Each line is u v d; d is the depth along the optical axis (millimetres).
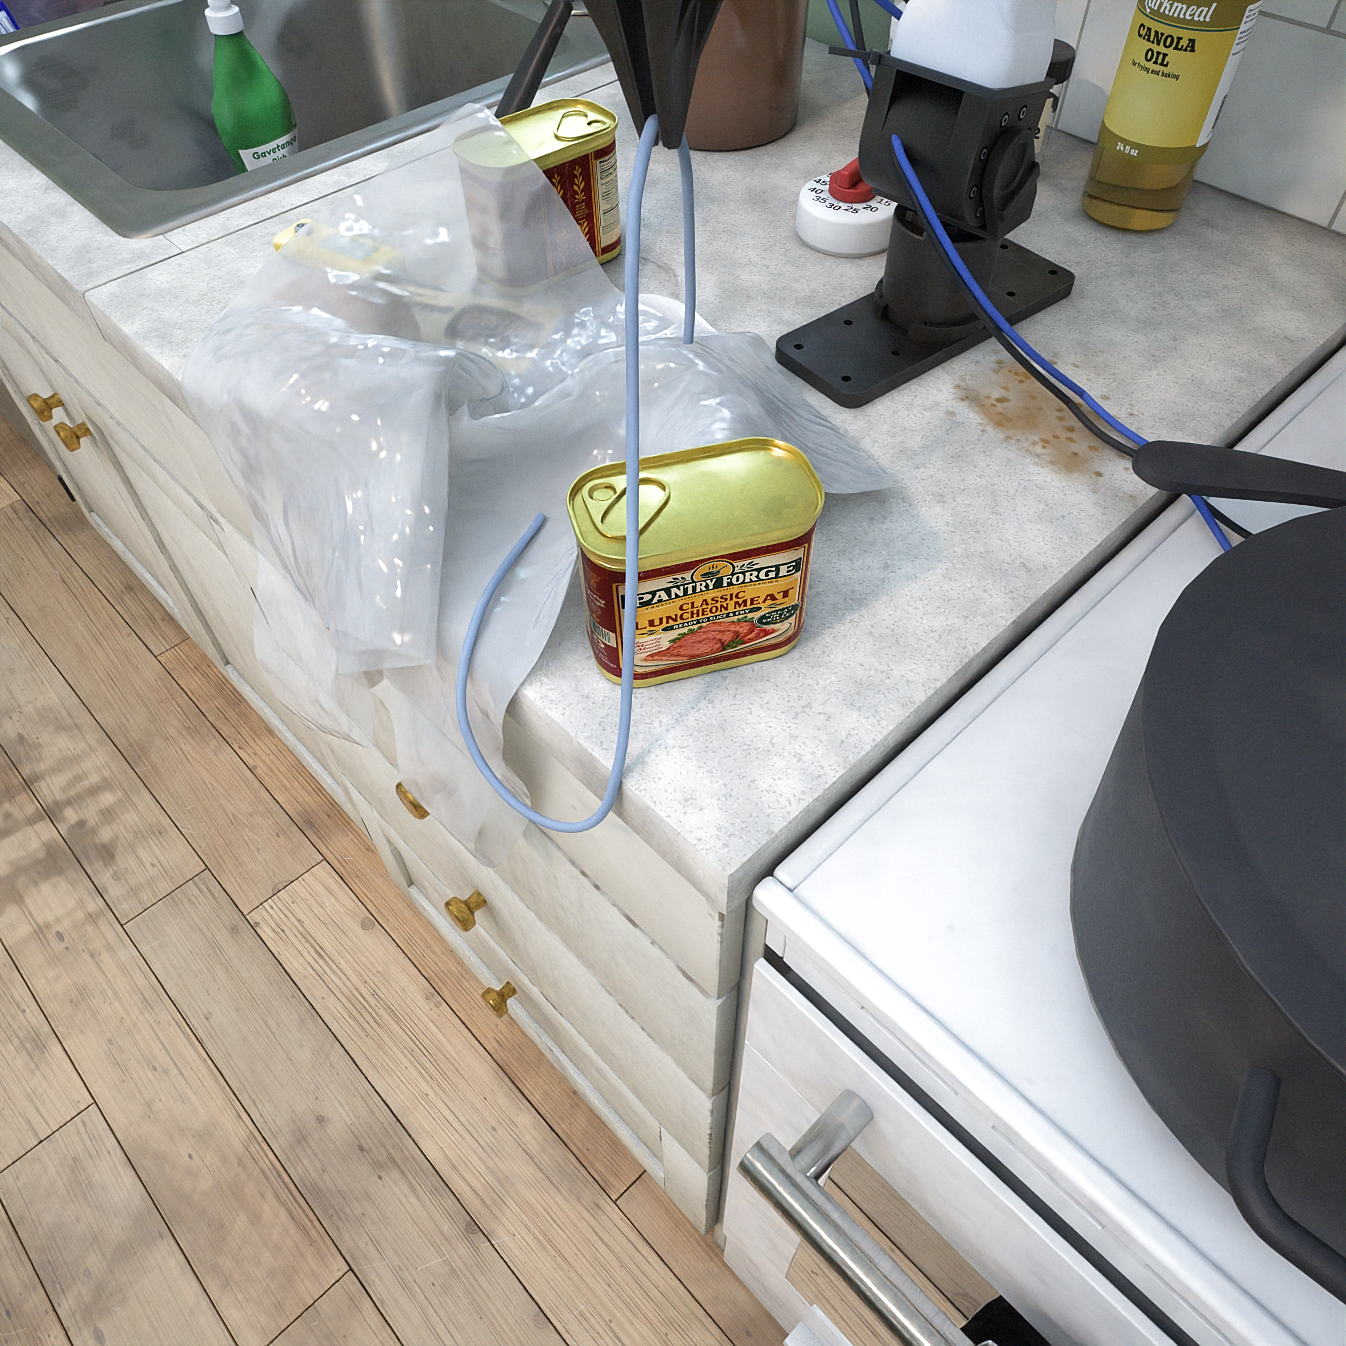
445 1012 1298
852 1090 472
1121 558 530
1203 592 343
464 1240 1137
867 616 484
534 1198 1163
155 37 989
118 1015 1299
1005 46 474
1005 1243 437
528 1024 1116
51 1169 1186
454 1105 1227
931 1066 381
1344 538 357
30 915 1386
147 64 996
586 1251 1129
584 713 449
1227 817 288
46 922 1379
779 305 649
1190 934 285
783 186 746
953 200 521
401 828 1005
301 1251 1132
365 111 1166
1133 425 571
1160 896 298
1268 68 674
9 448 2005
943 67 494
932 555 509
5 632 1705
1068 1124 361
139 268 684
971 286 513
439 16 1047
